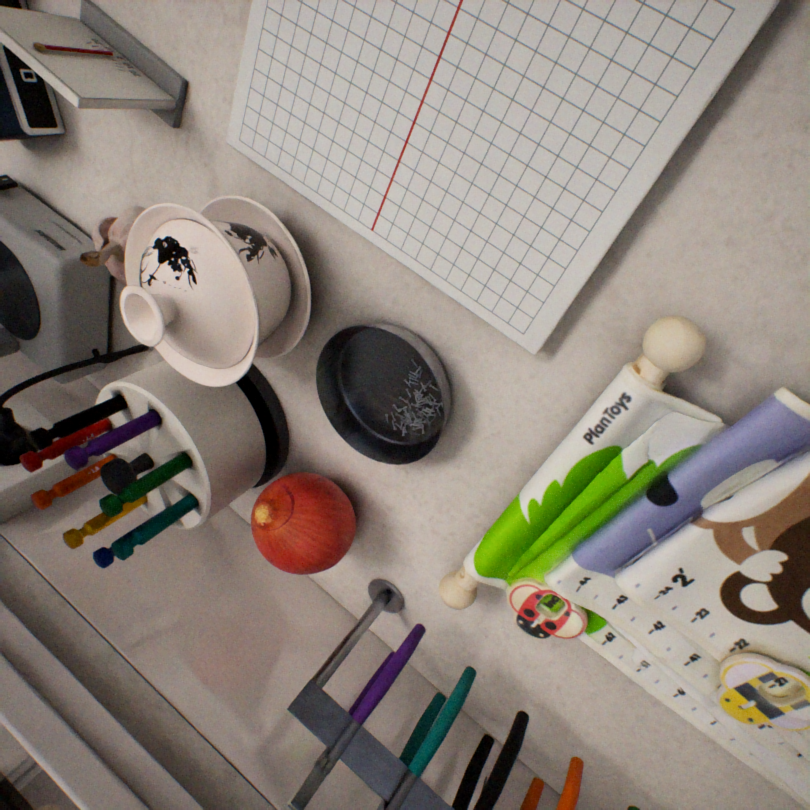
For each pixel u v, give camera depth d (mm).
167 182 378
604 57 218
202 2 309
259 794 362
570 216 249
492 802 339
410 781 338
